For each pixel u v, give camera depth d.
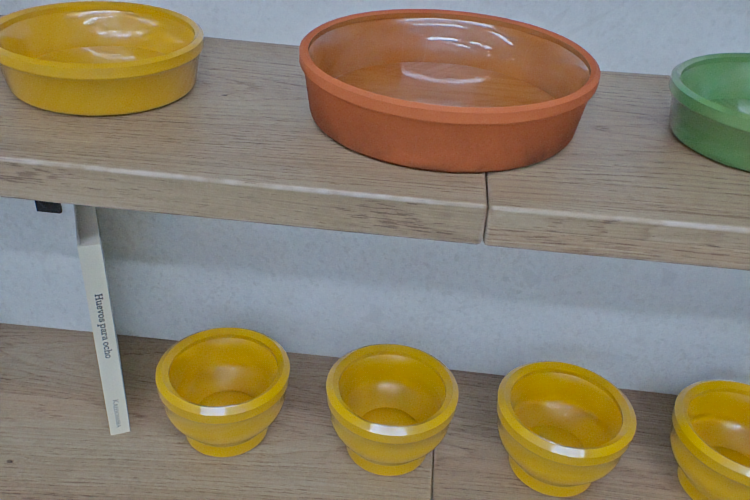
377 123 0.458
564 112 0.462
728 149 0.488
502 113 0.440
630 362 0.807
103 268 0.631
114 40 0.597
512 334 0.802
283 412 0.765
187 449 0.719
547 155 0.486
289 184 0.447
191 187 0.452
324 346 0.835
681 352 0.794
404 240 0.752
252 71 0.596
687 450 0.673
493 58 0.600
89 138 0.481
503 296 0.777
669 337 0.785
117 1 0.651
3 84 0.542
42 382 0.783
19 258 0.809
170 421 0.747
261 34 0.654
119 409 0.716
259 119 0.521
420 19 0.600
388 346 0.738
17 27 0.552
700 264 0.448
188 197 0.456
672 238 0.440
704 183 0.477
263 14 0.644
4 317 0.855
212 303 0.818
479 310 0.789
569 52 0.550
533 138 0.465
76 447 0.715
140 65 0.491
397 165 0.476
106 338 0.668
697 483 0.676
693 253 0.444
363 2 0.631
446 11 0.599
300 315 0.815
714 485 0.660
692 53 0.630
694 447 0.660
